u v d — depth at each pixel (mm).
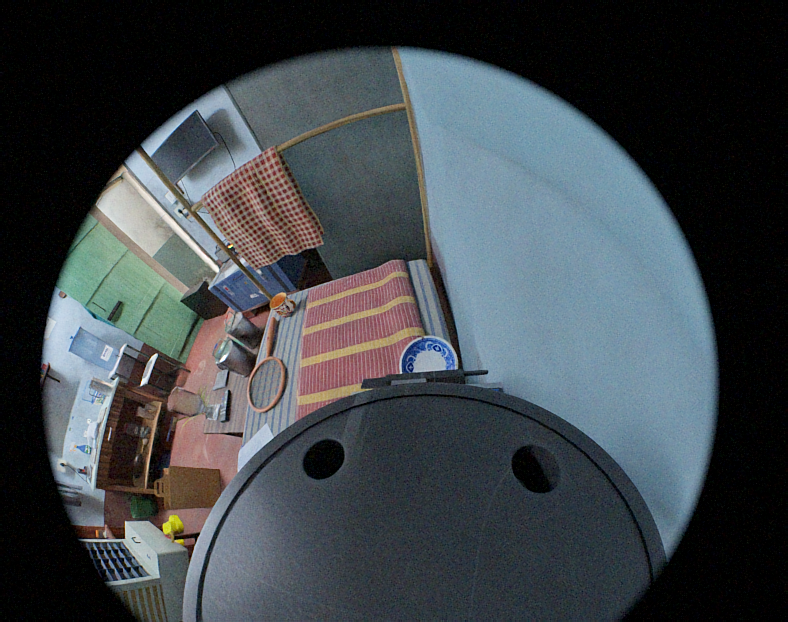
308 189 619
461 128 211
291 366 736
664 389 68
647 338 78
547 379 228
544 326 216
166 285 1623
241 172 402
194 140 543
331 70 217
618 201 62
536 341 242
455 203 407
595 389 142
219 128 584
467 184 301
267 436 647
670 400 63
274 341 820
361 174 587
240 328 866
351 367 656
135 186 939
